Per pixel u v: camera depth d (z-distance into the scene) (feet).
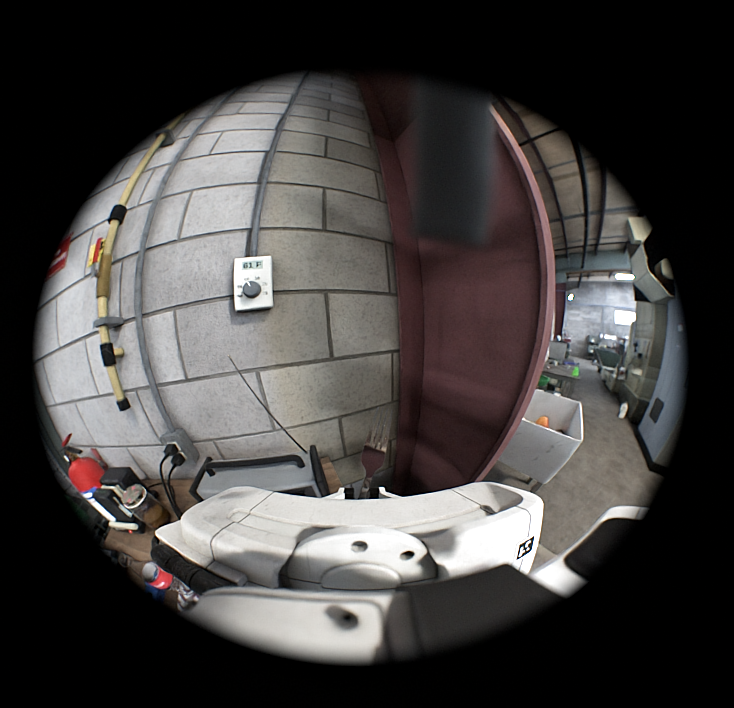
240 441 1.218
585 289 10.683
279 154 0.612
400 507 0.238
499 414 1.074
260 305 1.021
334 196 1.041
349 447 1.770
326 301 1.325
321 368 1.431
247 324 1.084
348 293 1.389
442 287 1.404
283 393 1.328
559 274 10.063
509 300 0.869
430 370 1.795
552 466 1.169
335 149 0.783
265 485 0.755
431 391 1.825
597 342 10.209
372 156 0.966
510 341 0.938
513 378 0.951
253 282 0.909
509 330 0.929
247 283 0.893
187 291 0.789
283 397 1.335
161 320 0.728
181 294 0.769
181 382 0.909
